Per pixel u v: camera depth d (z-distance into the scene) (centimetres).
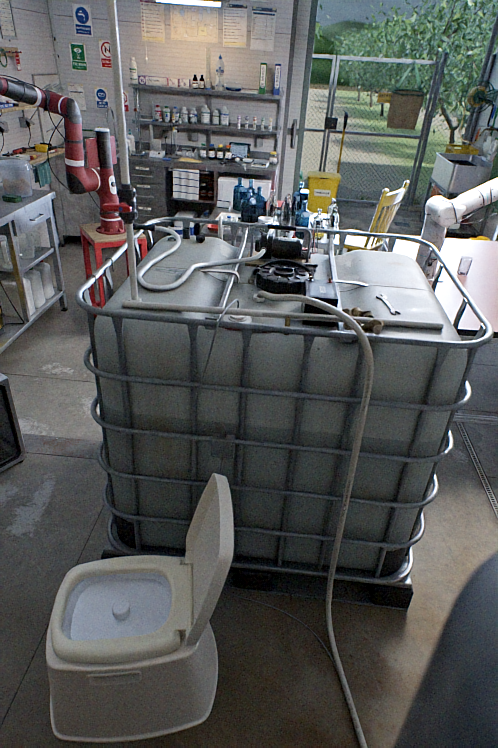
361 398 145.4
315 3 447.3
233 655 175.1
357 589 198.3
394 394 146.3
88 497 232.0
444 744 50.8
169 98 485.8
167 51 466.4
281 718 159.9
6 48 398.0
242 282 181.9
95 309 137.3
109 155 315.6
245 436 159.4
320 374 145.0
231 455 154.3
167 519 178.2
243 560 190.8
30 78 438.1
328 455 160.5
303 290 162.9
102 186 324.2
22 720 155.9
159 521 178.1
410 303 165.6
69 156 300.0
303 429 155.9
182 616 146.4
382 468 161.3
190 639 135.2
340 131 693.7
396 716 162.6
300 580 200.1
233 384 149.4
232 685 167.0
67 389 303.9
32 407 286.9
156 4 449.0
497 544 223.5
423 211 682.5
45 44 458.8
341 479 165.3
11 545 208.0
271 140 496.7
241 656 175.0
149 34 460.6
